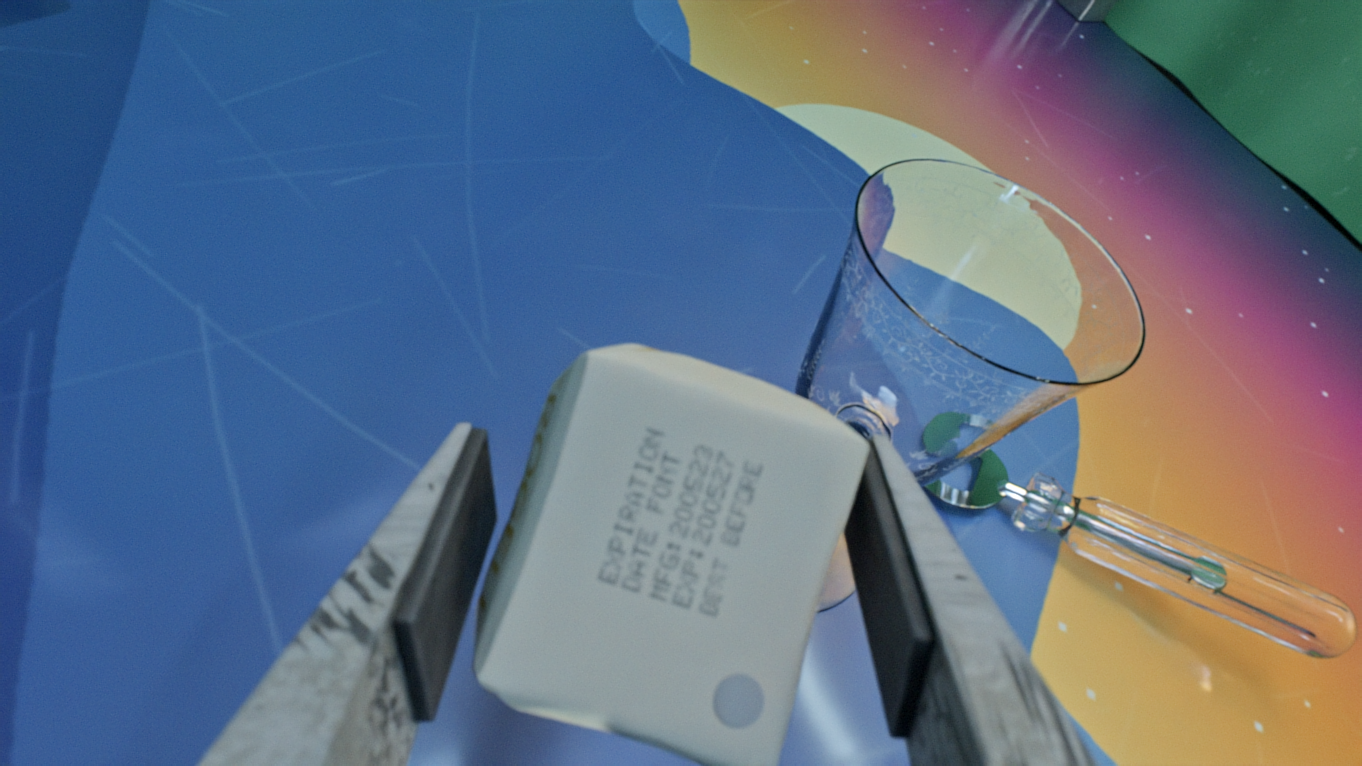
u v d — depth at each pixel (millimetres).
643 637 85
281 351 326
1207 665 353
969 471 386
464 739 258
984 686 69
